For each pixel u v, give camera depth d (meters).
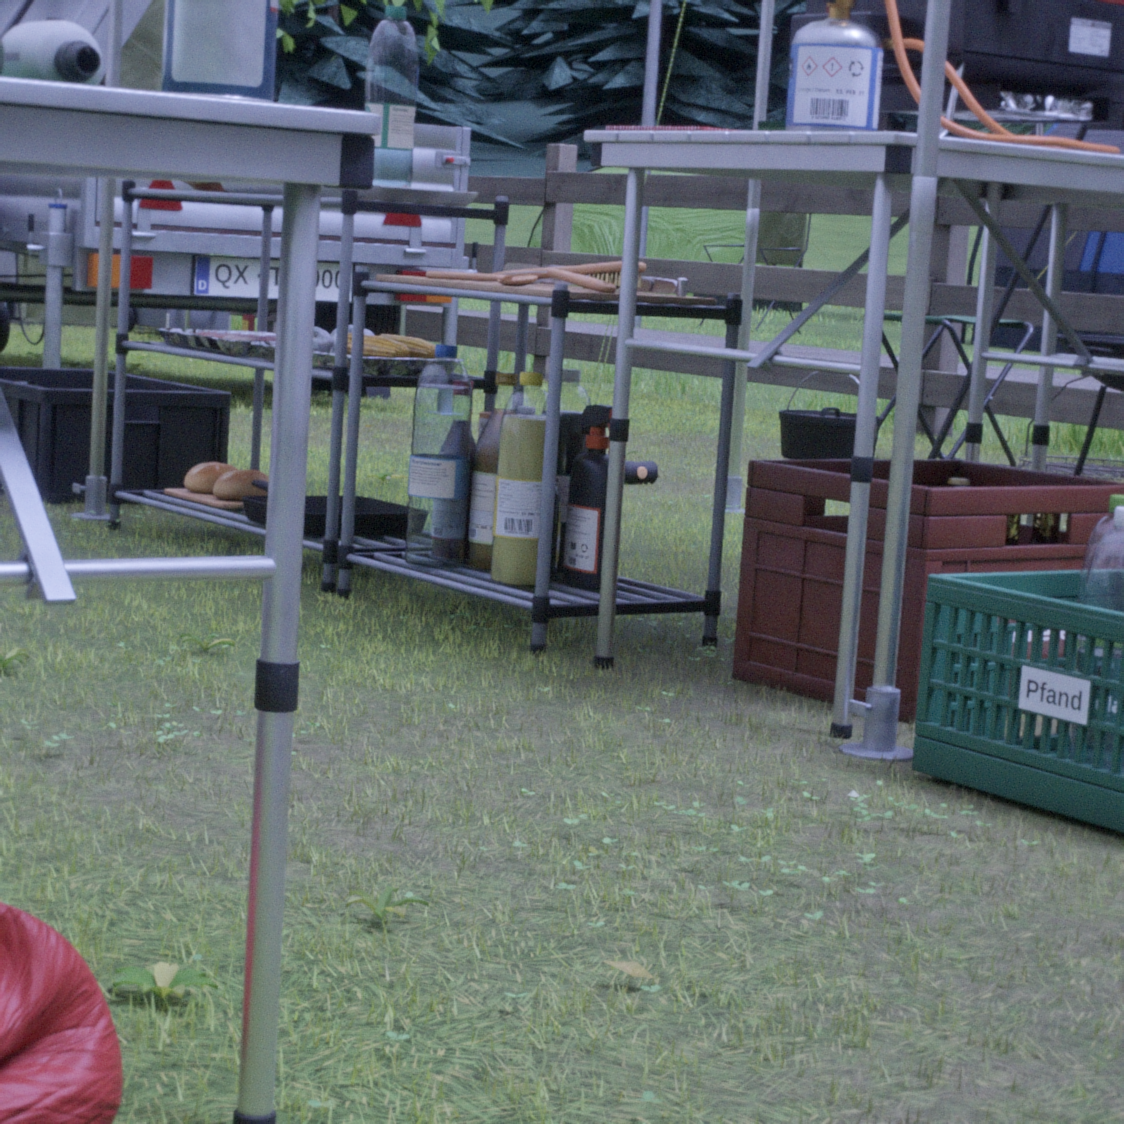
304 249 1.493
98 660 3.089
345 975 1.922
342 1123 1.604
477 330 10.625
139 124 1.398
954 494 3.113
